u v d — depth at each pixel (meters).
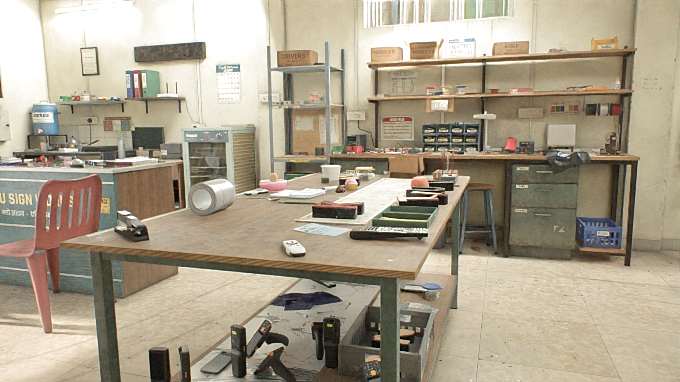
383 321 1.134
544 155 3.881
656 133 4.029
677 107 4.025
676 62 3.984
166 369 1.563
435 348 1.955
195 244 1.303
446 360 2.290
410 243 1.287
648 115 4.029
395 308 1.120
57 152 5.459
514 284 3.352
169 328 2.689
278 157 4.764
